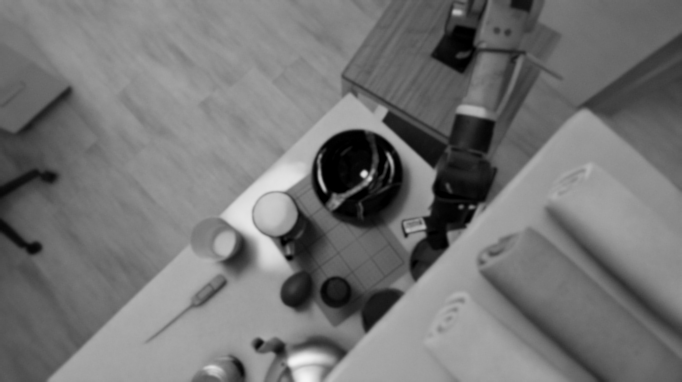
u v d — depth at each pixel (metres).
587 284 0.278
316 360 0.697
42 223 1.766
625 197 0.289
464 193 0.557
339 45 1.904
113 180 1.798
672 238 0.281
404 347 0.320
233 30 1.929
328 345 0.719
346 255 0.845
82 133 1.843
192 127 1.839
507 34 0.523
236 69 1.890
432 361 0.317
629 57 1.424
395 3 0.969
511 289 0.284
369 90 0.927
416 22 0.958
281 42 1.912
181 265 0.850
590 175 0.292
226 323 0.826
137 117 1.853
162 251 1.734
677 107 1.820
